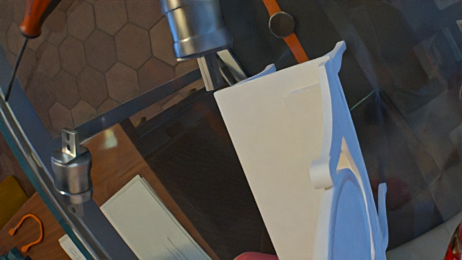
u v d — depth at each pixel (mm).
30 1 201
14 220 722
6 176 1950
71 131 231
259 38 646
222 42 169
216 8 169
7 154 1867
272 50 645
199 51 167
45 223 663
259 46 651
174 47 173
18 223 717
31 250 736
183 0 161
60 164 227
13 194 1825
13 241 767
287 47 634
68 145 236
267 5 619
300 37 620
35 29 218
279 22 612
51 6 207
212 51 173
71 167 227
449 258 140
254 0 627
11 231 731
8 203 1762
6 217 1708
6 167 1917
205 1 165
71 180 232
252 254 198
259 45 650
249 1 631
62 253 677
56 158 229
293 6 607
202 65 177
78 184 236
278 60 647
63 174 228
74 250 647
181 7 164
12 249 756
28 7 205
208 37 166
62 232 648
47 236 678
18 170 1866
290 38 621
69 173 228
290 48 630
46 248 698
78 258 652
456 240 139
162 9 169
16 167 1866
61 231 648
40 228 679
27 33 216
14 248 764
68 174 228
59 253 682
